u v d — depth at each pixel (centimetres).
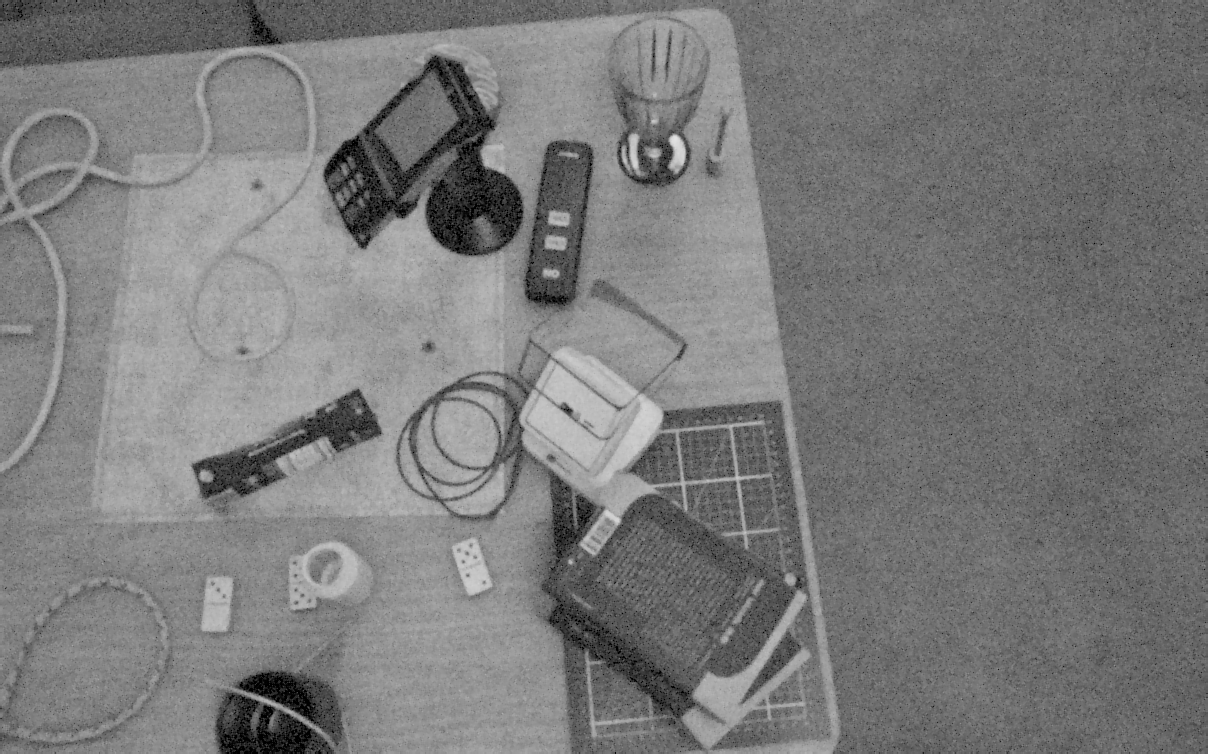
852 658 168.9
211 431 104.6
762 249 109.8
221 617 98.3
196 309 108.5
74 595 99.9
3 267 110.4
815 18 205.6
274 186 112.7
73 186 112.0
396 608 99.2
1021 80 200.7
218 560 100.7
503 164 113.2
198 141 114.6
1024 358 183.8
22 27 153.7
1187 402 181.0
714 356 106.3
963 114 198.7
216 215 111.8
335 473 103.1
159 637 98.6
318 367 106.4
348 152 97.9
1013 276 188.5
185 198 112.4
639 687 96.4
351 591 94.2
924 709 166.4
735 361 106.1
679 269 109.3
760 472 102.4
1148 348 184.1
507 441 103.4
